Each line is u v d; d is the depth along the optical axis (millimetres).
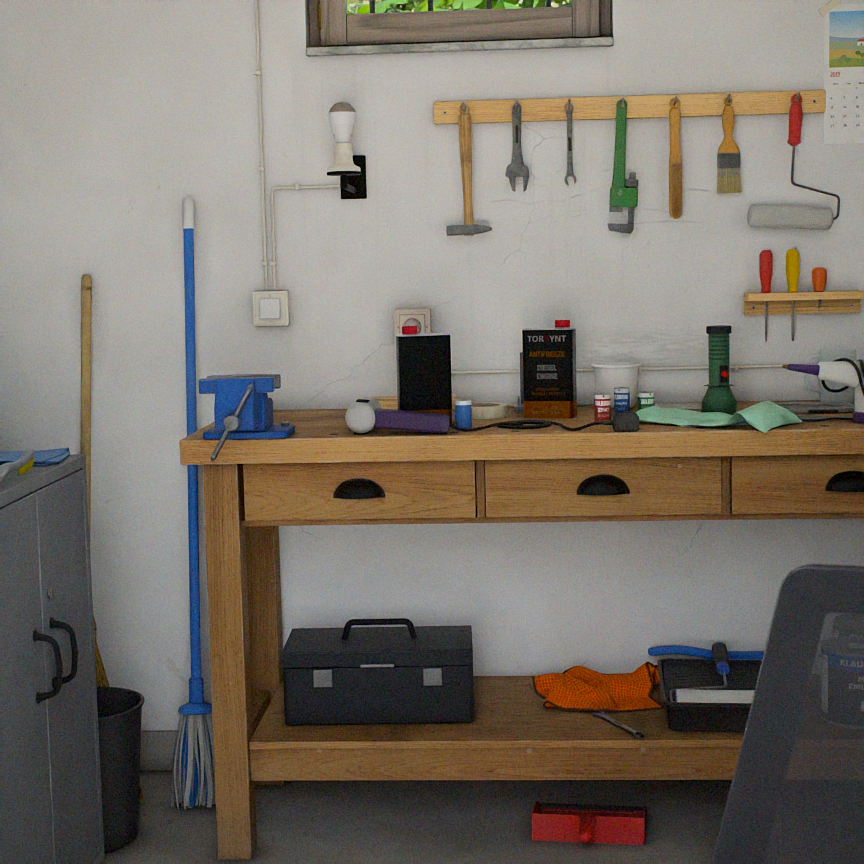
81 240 3442
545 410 3096
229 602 2953
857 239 3333
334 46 3346
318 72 3370
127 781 3067
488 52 3342
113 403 3476
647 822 3153
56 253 3449
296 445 2867
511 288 3392
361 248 3404
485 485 2909
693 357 3382
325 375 3439
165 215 3425
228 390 2776
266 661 3404
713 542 3422
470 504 2914
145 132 3408
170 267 3436
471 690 3073
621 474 2890
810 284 3350
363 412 2882
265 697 3357
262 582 3386
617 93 3334
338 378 3438
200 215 3420
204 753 3285
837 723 1349
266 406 2898
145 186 3421
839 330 3356
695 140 3334
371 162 3383
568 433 2835
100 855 2907
